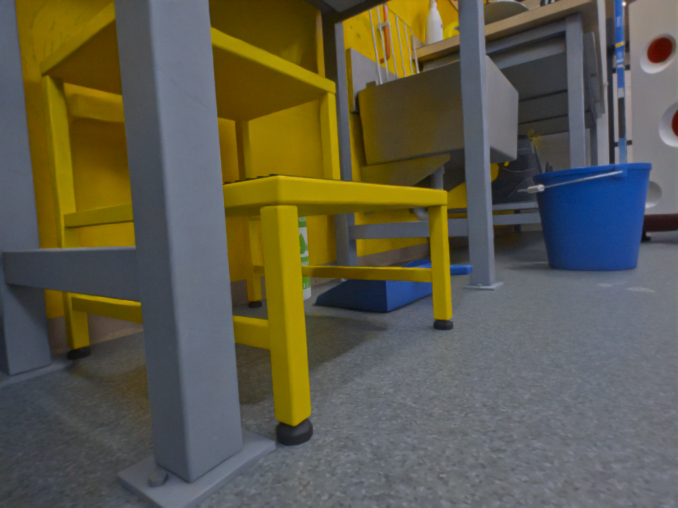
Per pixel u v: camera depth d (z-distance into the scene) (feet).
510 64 4.888
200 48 0.850
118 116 2.132
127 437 1.054
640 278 2.848
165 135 0.779
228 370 0.893
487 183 2.797
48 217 1.857
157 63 0.769
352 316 2.248
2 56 1.536
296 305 0.976
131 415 1.182
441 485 0.789
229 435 0.891
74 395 1.361
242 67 1.763
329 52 3.472
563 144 9.782
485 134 2.782
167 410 0.838
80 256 1.082
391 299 2.301
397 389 1.246
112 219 1.459
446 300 1.854
